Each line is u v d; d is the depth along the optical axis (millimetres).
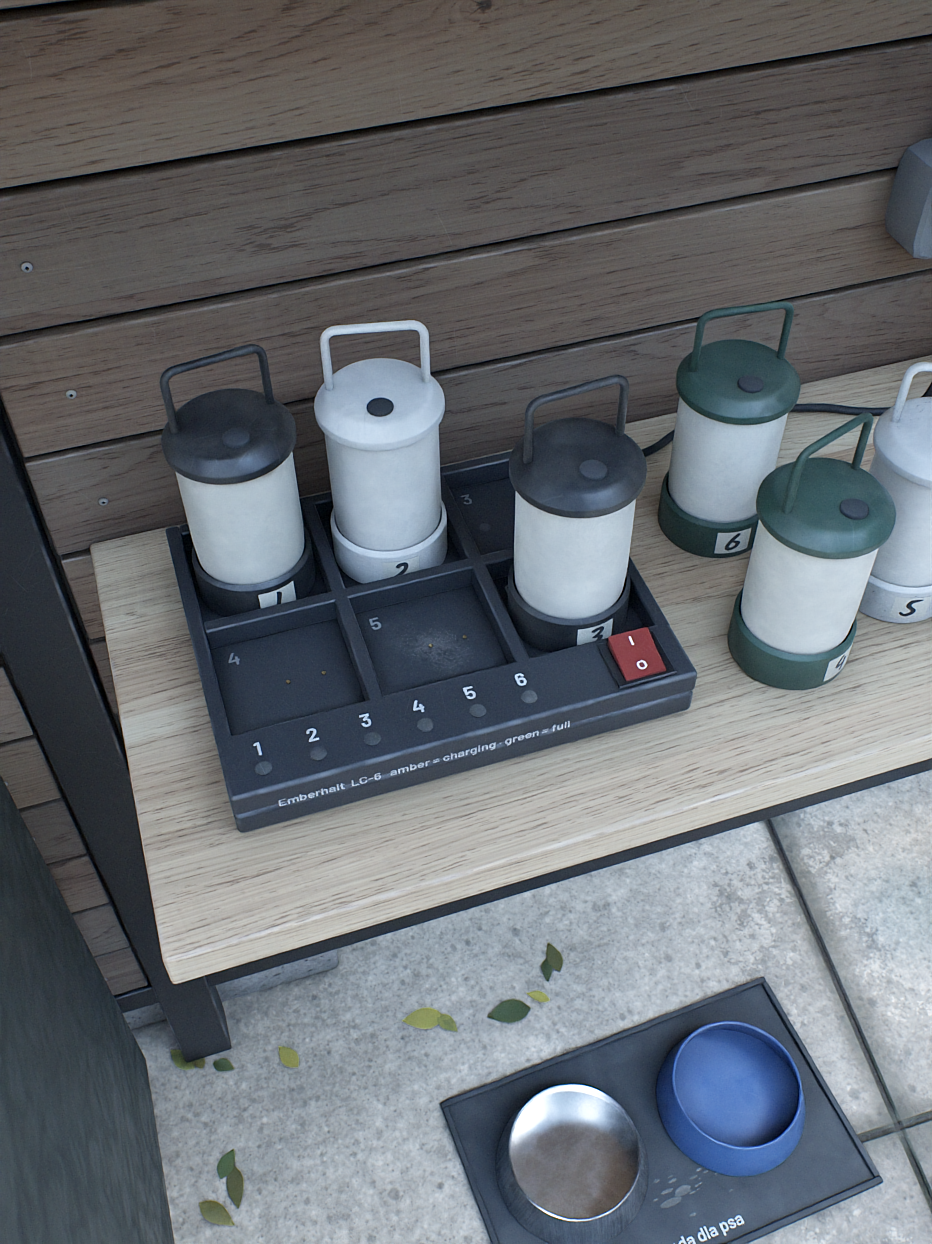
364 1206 1467
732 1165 1467
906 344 1067
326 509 908
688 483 882
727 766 794
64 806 1155
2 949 865
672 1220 1448
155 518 943
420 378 795
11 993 859
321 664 823
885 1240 1436
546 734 786
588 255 893
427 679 813
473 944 1690
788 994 1637
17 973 893
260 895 736
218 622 824
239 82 727
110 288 796
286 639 838
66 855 1210
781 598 781
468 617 849
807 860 1771
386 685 810
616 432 754
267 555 810
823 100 864
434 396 786
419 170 805
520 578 803
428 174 809
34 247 761
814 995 1636
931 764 1666
